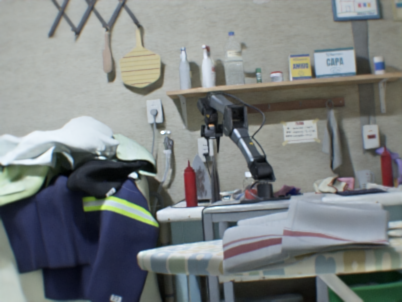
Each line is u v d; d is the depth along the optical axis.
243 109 2.668
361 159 3.356
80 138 2.740
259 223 1.175
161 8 3.447
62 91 3.480
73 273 2.665
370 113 3.354
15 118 3.496
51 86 3.485
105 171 2.634
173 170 3.428
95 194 2.594
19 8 3.510
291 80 3.285
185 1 3.439
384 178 3.099
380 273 3.174
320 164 3.371
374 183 3.347
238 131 2.618
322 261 0.937
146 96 3.445
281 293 3.375
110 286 2.552
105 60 3.400
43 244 2.636
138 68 3.399
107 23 3.469
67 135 2.722
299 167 3.379
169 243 3.423
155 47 3.447
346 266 0.928
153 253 1.089
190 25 3.434
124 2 3.444
